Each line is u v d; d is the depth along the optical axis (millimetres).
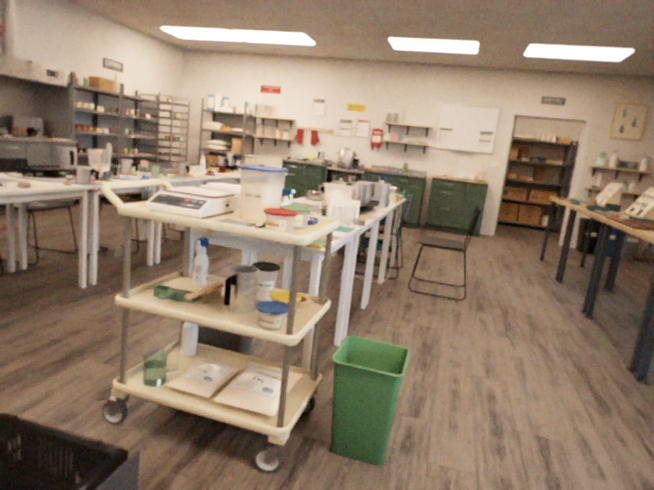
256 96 8703
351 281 2818
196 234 2213
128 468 1413
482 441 2004
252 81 8681
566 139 9083
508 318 3675
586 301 4024
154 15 6550
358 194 3291
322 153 8246
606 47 5616
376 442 1749
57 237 4603
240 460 1718
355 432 1766
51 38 6169
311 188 8017
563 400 2447
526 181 9299
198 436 1827
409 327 3244
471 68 7599
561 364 2905
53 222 5235
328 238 1905
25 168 3233
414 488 1674
